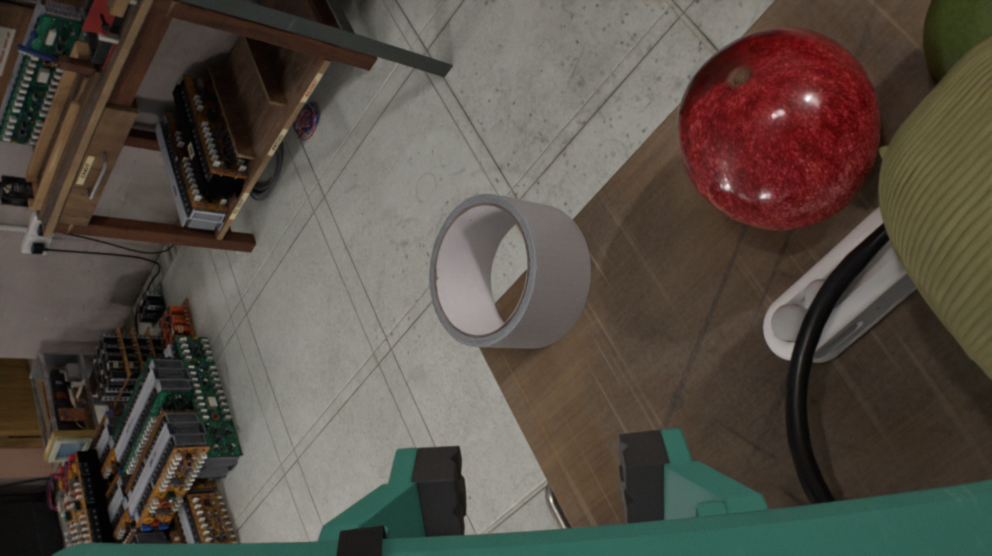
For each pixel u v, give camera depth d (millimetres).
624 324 480
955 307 225
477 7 1836
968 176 219
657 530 142
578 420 499
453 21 1890
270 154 2176
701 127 353
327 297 2163
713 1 1411
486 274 554
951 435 348
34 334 2964
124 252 2858
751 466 418
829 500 315
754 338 422
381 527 150
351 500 2042
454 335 507
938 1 310
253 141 2227
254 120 2234
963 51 300
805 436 335
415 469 184
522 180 1706
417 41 1976
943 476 348
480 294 547
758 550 133
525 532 146
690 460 177
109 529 2582
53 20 1868
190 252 2765
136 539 2457
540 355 523
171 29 2241
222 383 2545
